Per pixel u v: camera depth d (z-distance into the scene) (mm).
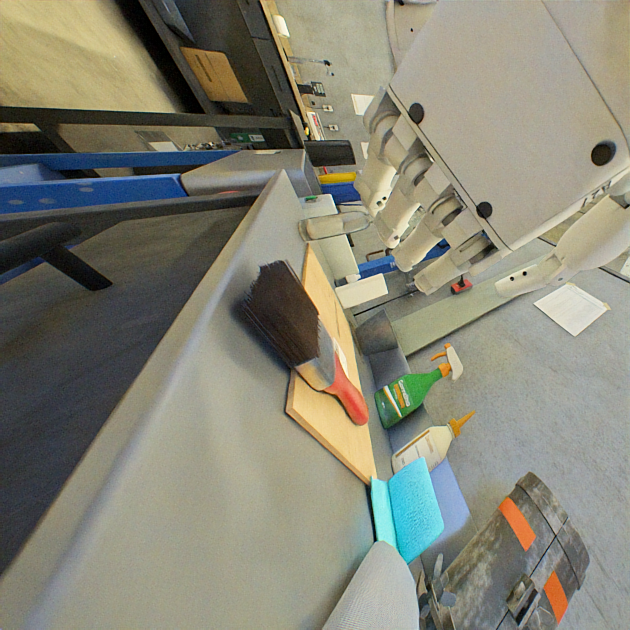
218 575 59
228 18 1809
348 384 196
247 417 89
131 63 1254
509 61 51
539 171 57
